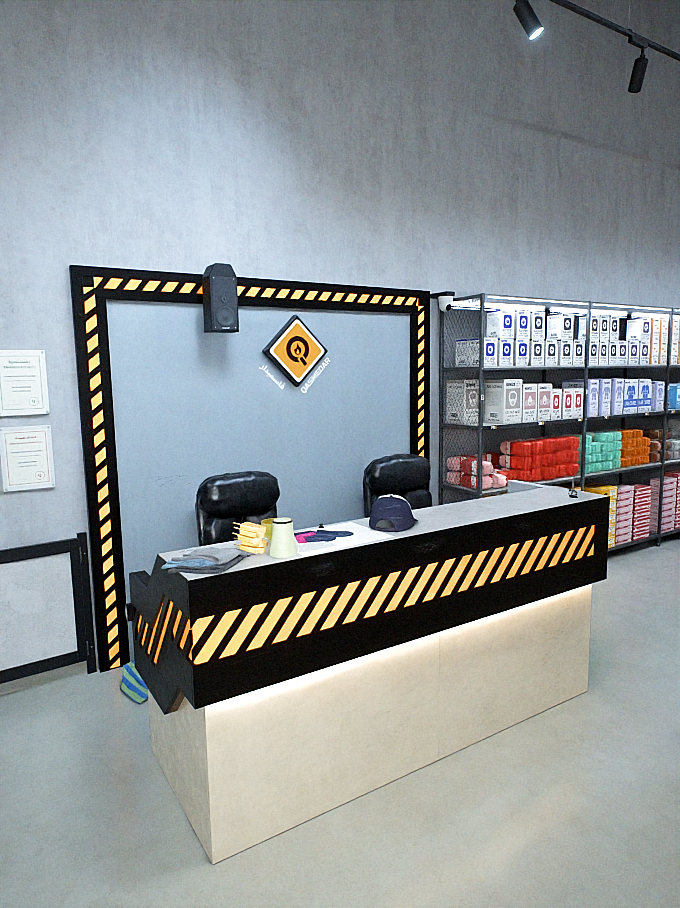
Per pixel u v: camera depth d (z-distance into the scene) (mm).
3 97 3035
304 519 4206
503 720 2899
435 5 4368
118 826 2331
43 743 2866
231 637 2029
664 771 2595
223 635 2020
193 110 3536
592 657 3626
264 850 2202
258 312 3865
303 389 4096
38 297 3209
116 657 3583
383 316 4385
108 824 2342
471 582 2618
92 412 3371
